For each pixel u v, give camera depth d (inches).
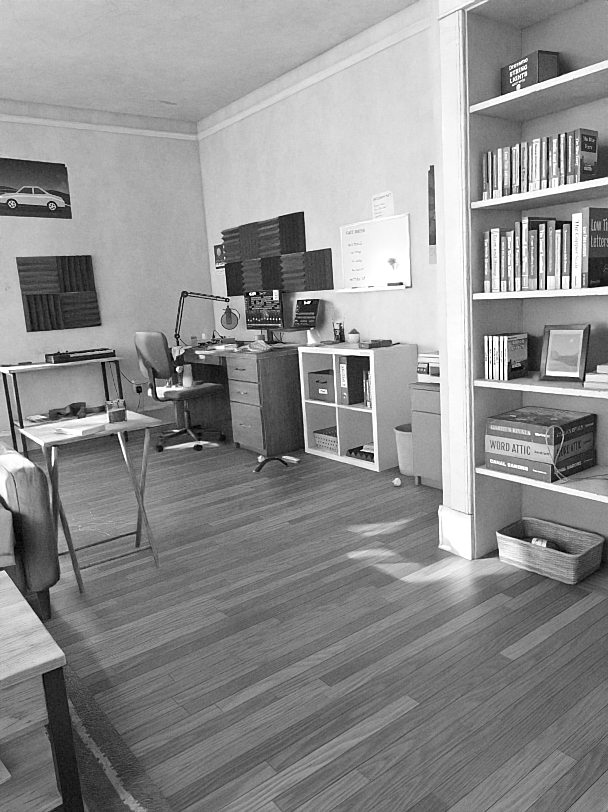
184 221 228.67
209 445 194.33
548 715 65.21
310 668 76.05
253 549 112.73
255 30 151.82
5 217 192.60
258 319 204.87
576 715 64.93
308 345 170.82
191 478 159.90
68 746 52.89
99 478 165.51
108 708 71.04
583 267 82.35
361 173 165.23
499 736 62.68
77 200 205.02
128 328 220.13
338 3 140.40
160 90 190.55
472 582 95.00
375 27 153.27
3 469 90.04
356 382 162.78
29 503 86.39
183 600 95.36
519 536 110.09
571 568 91.15
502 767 58.68
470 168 91.79
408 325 160.75
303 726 65.99
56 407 207.99
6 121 189.76
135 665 79.11
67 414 198.82
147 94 193.44
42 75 171.93
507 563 100.11
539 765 58.63
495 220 96.62
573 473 93.18
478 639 79.83
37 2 130.82
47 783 55.02
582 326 88.92
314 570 102.63
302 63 175.85
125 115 211.57
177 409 218.45
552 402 101.53
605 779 56.51
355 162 166.33
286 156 189.20
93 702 71.91
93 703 71.73
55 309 203.61
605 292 78.88
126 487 155.82
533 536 105.45
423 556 105.19
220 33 152.22
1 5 131.08
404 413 158.26
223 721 67.59
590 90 83.13
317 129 176.14
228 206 219.62
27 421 194.99
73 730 67.39
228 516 130.49
